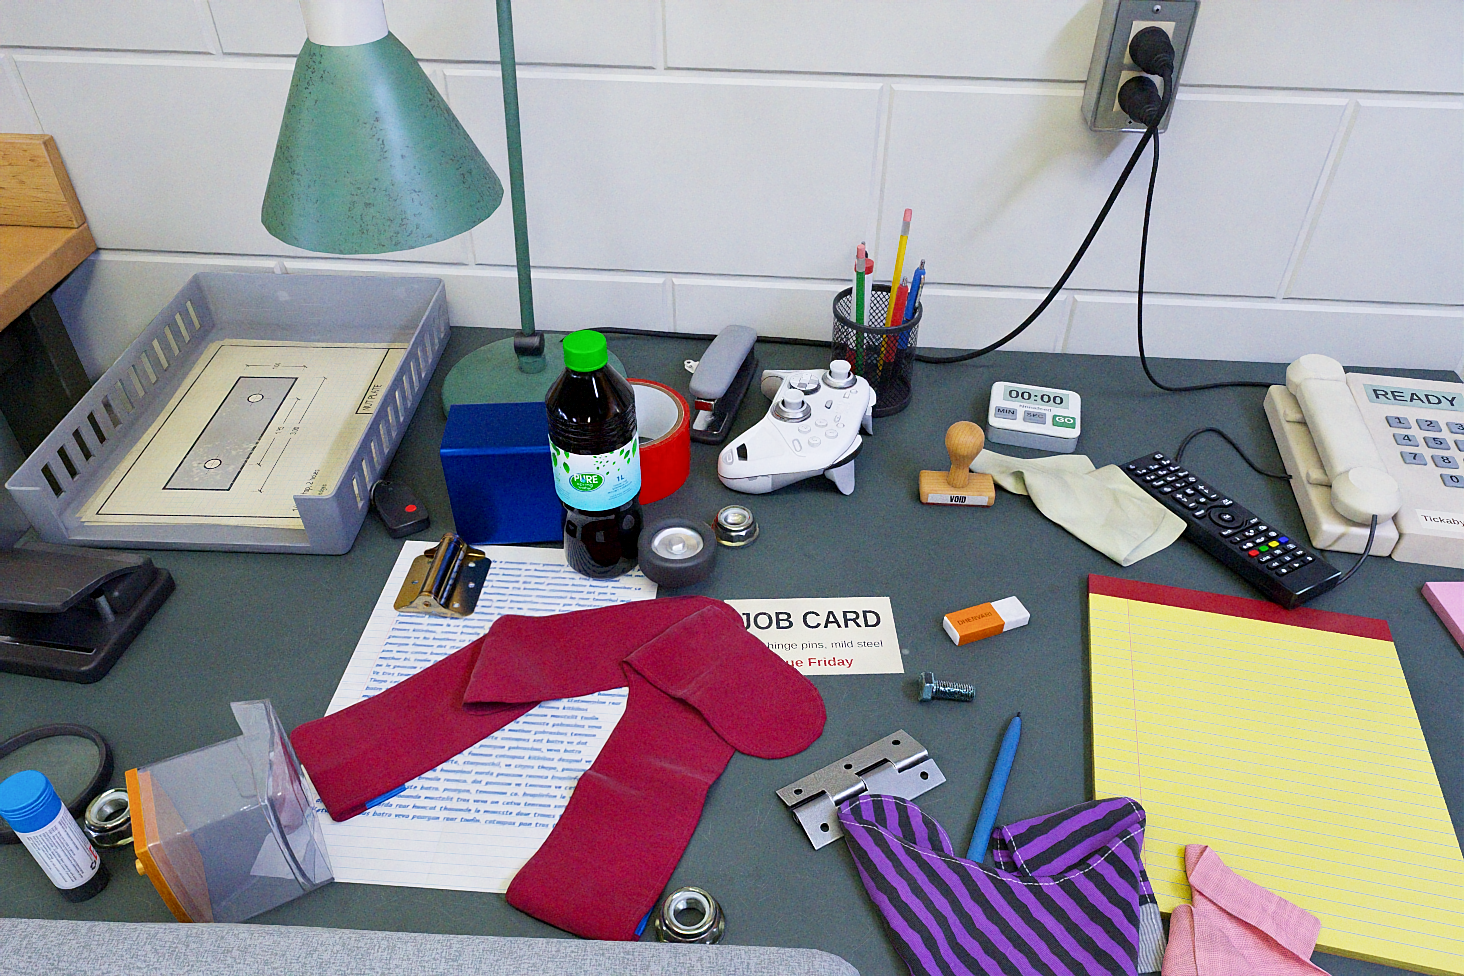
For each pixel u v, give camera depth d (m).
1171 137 0.959
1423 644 0.789
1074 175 0.987
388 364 1.057
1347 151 0.956
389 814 0.668
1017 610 0.796
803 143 0.986
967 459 0.873
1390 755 0.702
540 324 1.129
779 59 0.939
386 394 0.915
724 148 0.994
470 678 0.751
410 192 0.582
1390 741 0.711
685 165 1.007
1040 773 0.698
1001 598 0.821
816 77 0.951
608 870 0.636
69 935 0.455
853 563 0.850
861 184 1.007
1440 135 0.942
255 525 0.871
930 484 0.901
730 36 0.930
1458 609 0.803
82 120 1.020
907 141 0.978
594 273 1.091
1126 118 0.902
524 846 0.652
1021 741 0.717
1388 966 0.600
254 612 0.802
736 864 0.645
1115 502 0.903
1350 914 0.615
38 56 0.987
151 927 0.459
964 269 1.055
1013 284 1.062
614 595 0.819
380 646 0.776
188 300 1.060
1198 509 0.870
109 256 1.116
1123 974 0.581
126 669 0.758
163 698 0.739
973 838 0.651
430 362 1.038
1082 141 0.967
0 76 0.998
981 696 0.747
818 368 1.069
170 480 0.914
